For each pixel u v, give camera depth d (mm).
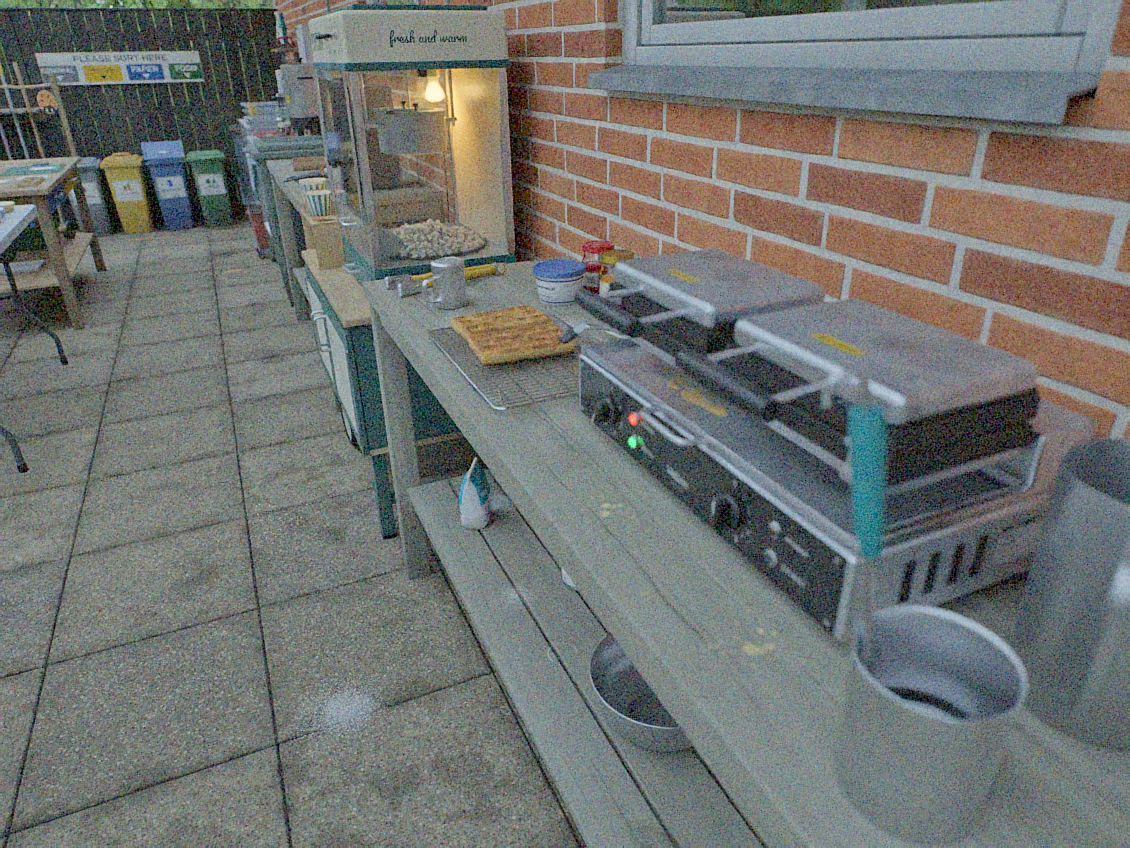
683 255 1023
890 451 621
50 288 4995
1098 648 506
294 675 1844
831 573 656
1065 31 838
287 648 1928
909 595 680
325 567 2231
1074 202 813
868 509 448
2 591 2154
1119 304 790
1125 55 740
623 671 1384
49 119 6295
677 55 1487
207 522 2456
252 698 1780
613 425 1005
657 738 1191
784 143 1196
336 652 1913
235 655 1909
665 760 1251
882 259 1062
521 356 1289
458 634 1965
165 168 6387
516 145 2220
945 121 934
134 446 2945
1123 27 736
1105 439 604
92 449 2927
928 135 957
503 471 1032
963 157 918
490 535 1841
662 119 1500
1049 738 599
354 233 2201
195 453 2885
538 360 1347
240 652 1918
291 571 2216
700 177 1423
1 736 1692
